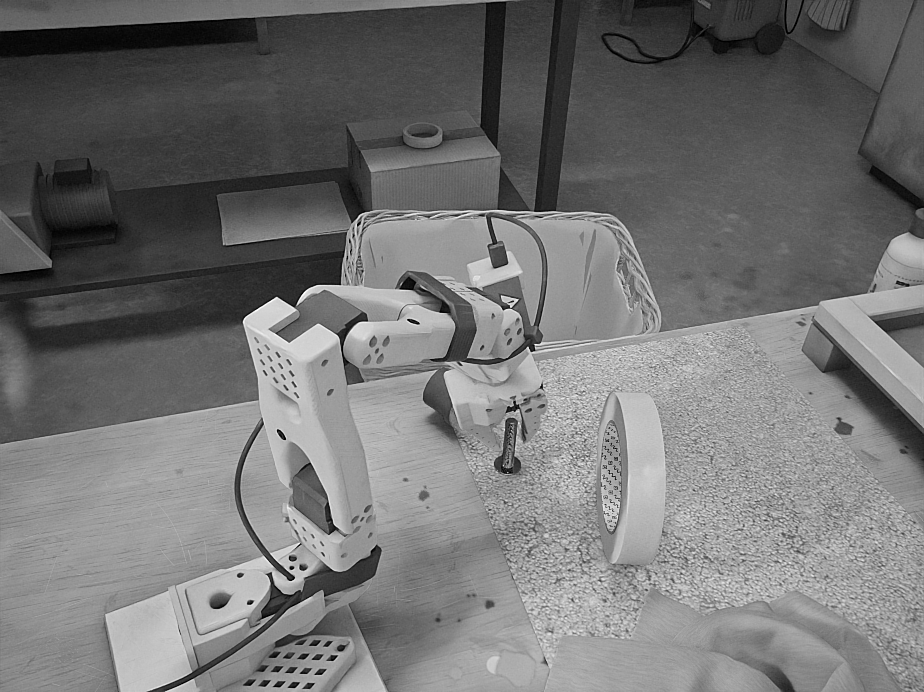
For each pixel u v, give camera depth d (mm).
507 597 606
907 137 2576
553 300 1948
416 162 1994
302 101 3131
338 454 446
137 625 571
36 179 1904
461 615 594
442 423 738
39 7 1470
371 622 588
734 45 3688
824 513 673
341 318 433
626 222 2545
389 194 2007
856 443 735
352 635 569
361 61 3440
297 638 567
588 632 586
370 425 734
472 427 632
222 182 2215
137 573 614
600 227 1861
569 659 565
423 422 739
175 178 2666
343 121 3015
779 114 3159
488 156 2029
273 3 1570
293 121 3002
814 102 3249
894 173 2645
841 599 613
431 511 664
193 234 2021
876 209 2642
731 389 782
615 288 1780
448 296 499
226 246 1986
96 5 1492
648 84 3344
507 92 3249
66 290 1855
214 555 627
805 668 528
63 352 2017
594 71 3430
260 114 3037
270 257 1957
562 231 1879
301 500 509
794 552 644
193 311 2152
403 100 3166
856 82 3405
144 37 3556
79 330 2081
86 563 619
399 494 676
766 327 857
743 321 863
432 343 478
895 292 806
